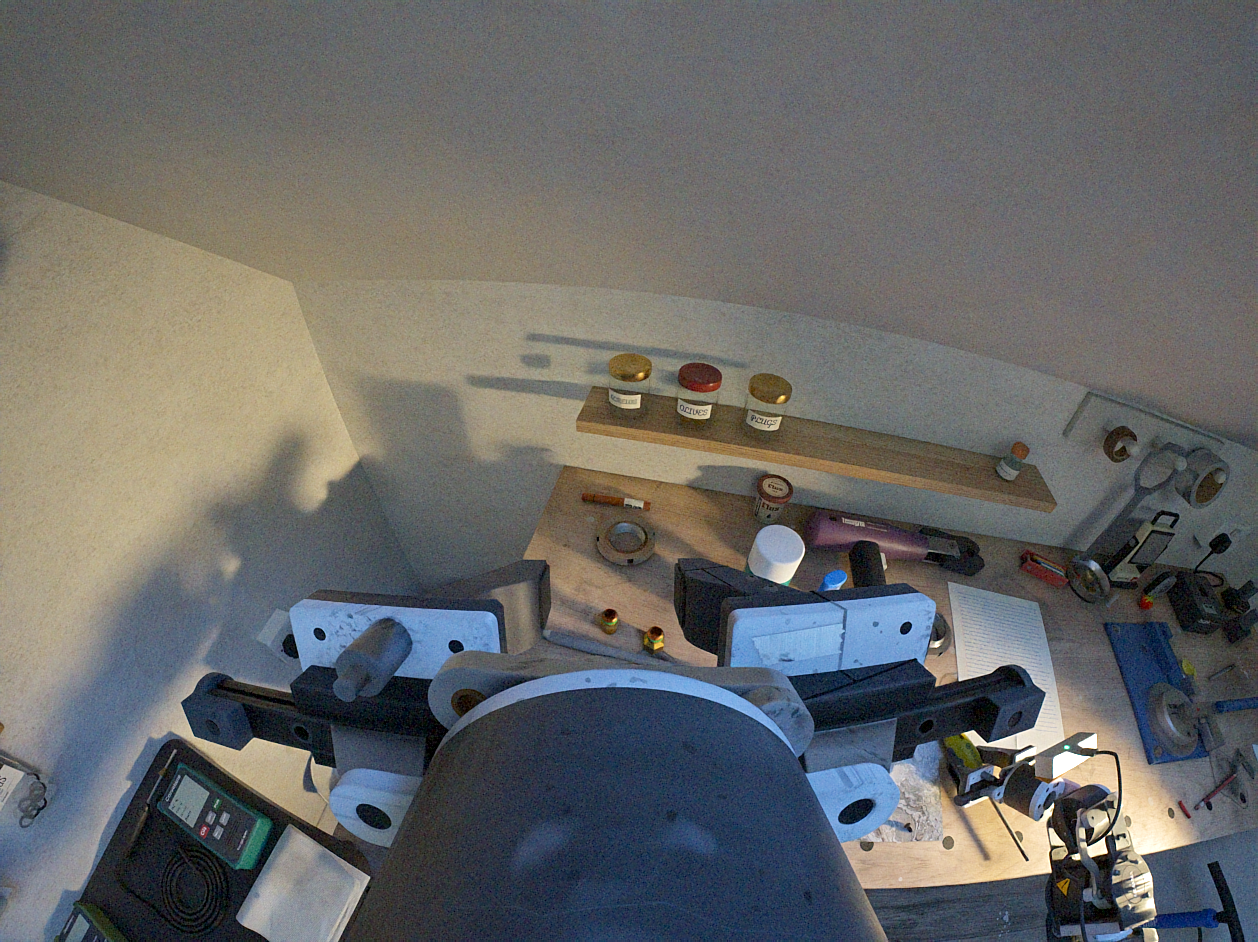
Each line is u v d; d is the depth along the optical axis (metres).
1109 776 0.385
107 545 0.447
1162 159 0.118
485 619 0.078
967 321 0.447
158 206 0.360
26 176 0.220
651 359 0.698
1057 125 0.141
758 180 0.297
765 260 0.441
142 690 0.492
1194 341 0.252
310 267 0.636
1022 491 0.578
